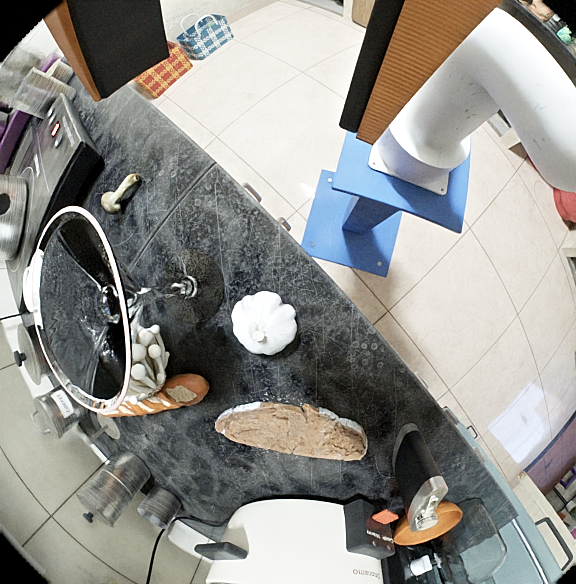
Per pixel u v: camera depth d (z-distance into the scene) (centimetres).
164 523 23.3
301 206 102.3
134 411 24.3
